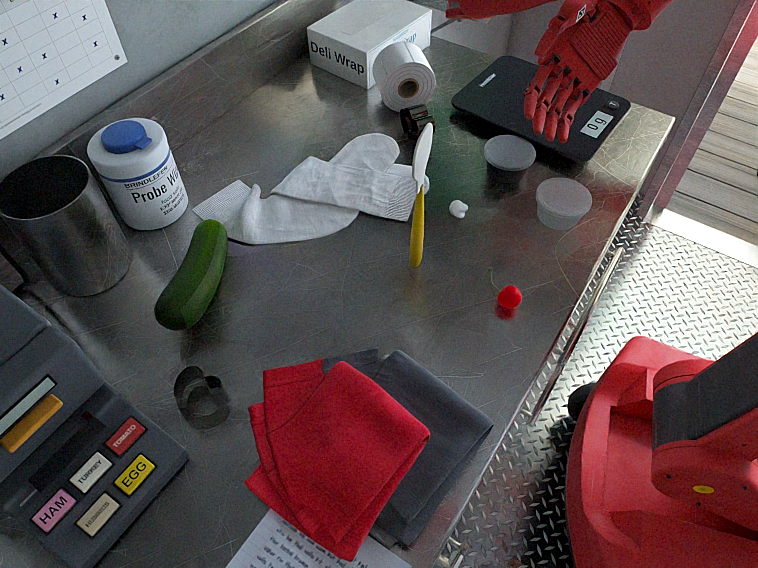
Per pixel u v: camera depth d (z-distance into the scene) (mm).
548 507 1339
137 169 603
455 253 652
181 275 572
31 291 622
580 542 1030
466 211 693
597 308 1695
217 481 492
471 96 811
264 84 865
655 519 960
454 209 679
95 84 643
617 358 1167
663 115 812
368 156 752
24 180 574
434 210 695
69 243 553
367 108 824
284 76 878
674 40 1490
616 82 1662
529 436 1449
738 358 807
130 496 461
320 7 894
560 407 1498
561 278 628
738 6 1347
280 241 662
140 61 681
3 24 527
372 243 662
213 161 754
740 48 1470
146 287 624
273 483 484
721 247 1839
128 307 608
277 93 850
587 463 1079
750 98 2361
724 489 852
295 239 664
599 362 1581
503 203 701
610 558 928
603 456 1087
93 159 600
